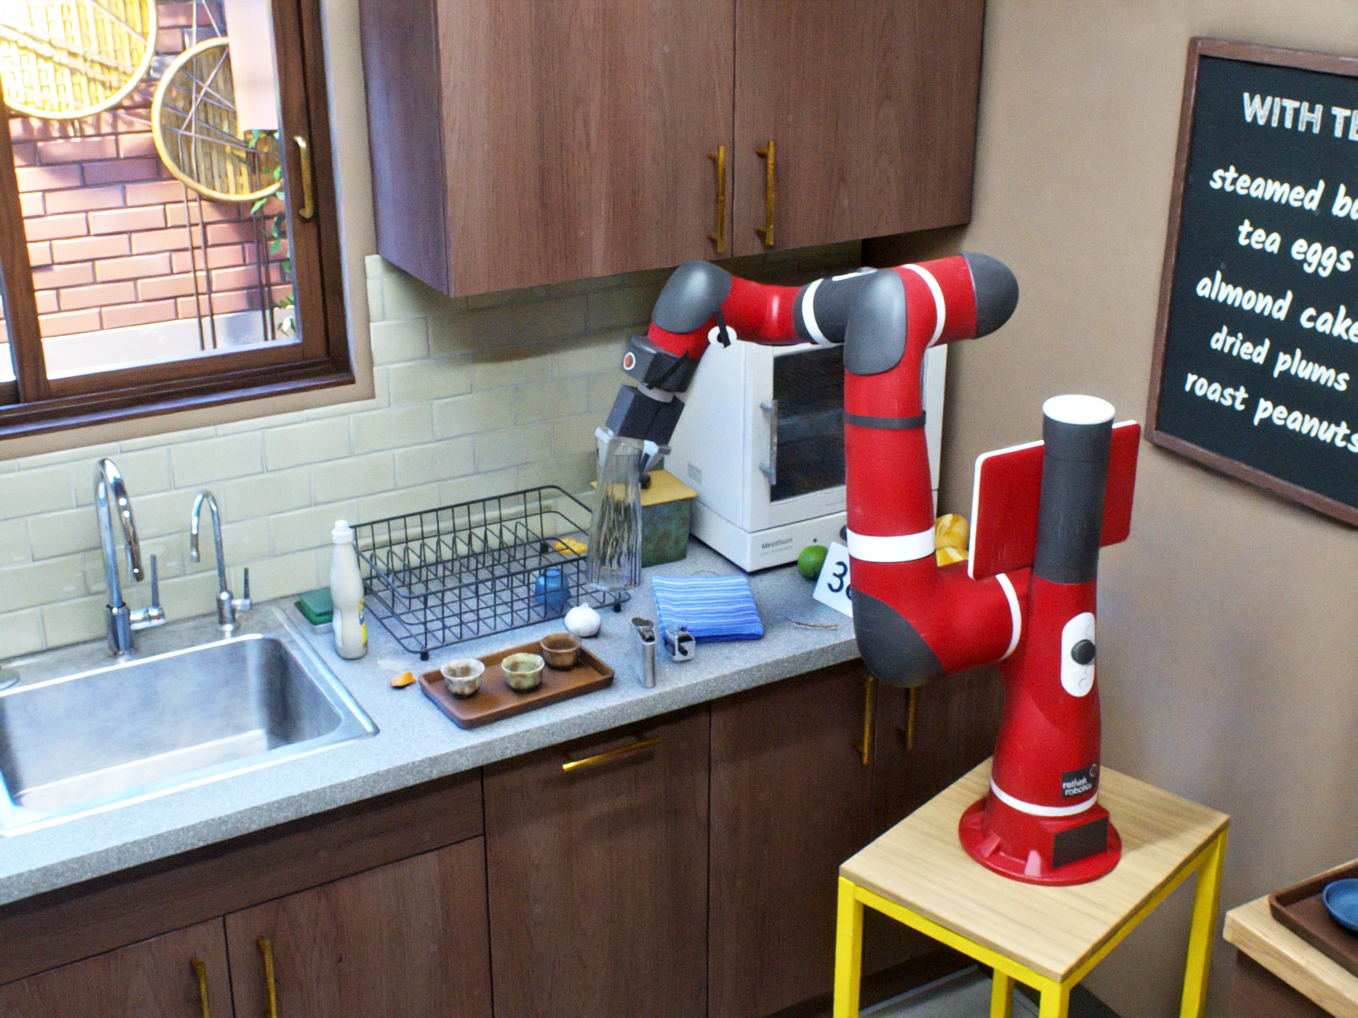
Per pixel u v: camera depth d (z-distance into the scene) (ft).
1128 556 9.177
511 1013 8.860
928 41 9.217
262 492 9.240
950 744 9.888
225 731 9.141
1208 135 8.050
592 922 8.937
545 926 8.783
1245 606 8.507
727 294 7.519
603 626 9.169
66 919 7.400
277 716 9.179
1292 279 7.777
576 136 8.340
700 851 9.163
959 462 10.324
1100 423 6.448
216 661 9.010
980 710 9.922
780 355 9.330
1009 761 7.017
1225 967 9.134
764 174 8.964
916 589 6.611
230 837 7.522
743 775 9.140
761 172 8.951
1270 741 8.535
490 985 8.728
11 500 8.579
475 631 9.118
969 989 10.837
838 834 9.661
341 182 8.933
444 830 8.258
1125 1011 9.937
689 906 9.255
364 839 8.040
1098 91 8.730
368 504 9.586
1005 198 9.507
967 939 6.743
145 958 7.659
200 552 9.175
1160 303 8.481
